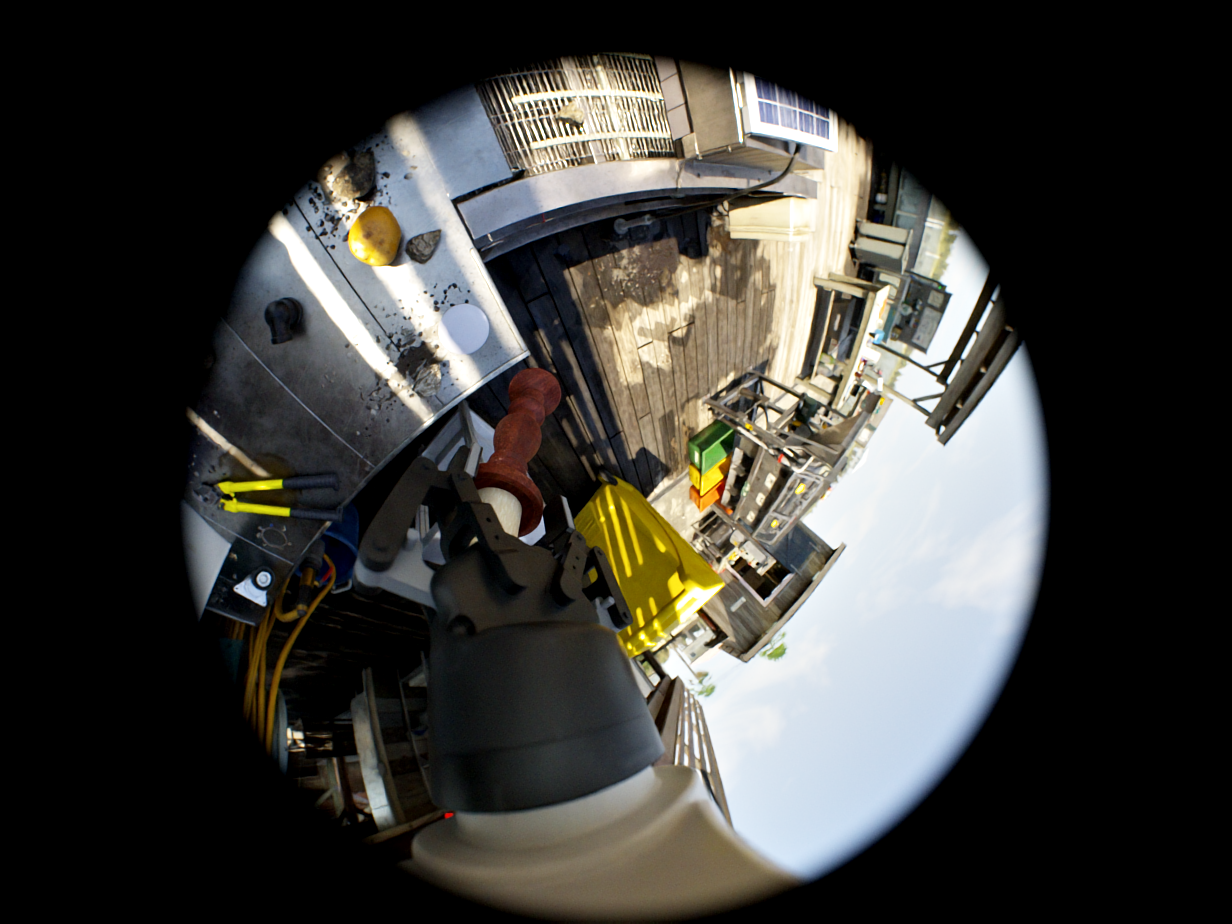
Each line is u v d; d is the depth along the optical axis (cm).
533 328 114.6
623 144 28.6
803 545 538.9
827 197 121.6
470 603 7.1
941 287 151.1
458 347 34.6
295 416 22.9
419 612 190.1
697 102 13.9
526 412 26.4
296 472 26.9
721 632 566.5
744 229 65.6
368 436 34.2
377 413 33.3
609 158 35.8
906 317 258.0
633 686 6.4
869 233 154.9
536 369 30.6
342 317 21.0
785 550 548.6
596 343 140.0
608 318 132.7
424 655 236.4
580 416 169.1
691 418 241.5
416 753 149.5
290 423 22.7
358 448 34.0
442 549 10.2
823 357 275.1
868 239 160.7
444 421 117.8
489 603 7.7
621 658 7.0
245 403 15.2
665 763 153.1
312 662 129.7
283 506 27.0
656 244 111.7
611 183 27.6
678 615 140.1
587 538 195.6
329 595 118.8
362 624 153.3
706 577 148.8
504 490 16.3
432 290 27.4
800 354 294.0
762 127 13.8
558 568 12.0
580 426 174.5
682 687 564.4
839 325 223.0
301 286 14.0
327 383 24.6
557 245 90.6
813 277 199.2
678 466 284.7
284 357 17.4
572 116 15.5
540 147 19.1
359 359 26.4
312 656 127.3
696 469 288.5
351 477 35.5
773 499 242.8
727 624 504.7
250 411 16.4
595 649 6.4
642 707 5.9
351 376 26.9
